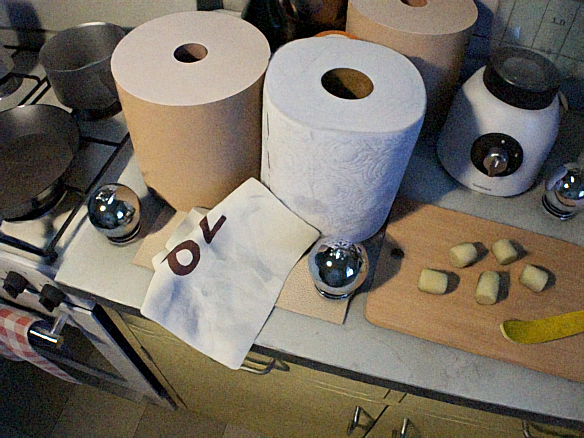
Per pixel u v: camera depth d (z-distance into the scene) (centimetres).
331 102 47.7
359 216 56.3
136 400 112.6
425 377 50.8
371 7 62.1
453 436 74.7
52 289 66.7
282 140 48.8
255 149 59.9
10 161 71.0
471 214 65.0
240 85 50.2
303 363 54.1
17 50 92.8
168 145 53.3
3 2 91.8
